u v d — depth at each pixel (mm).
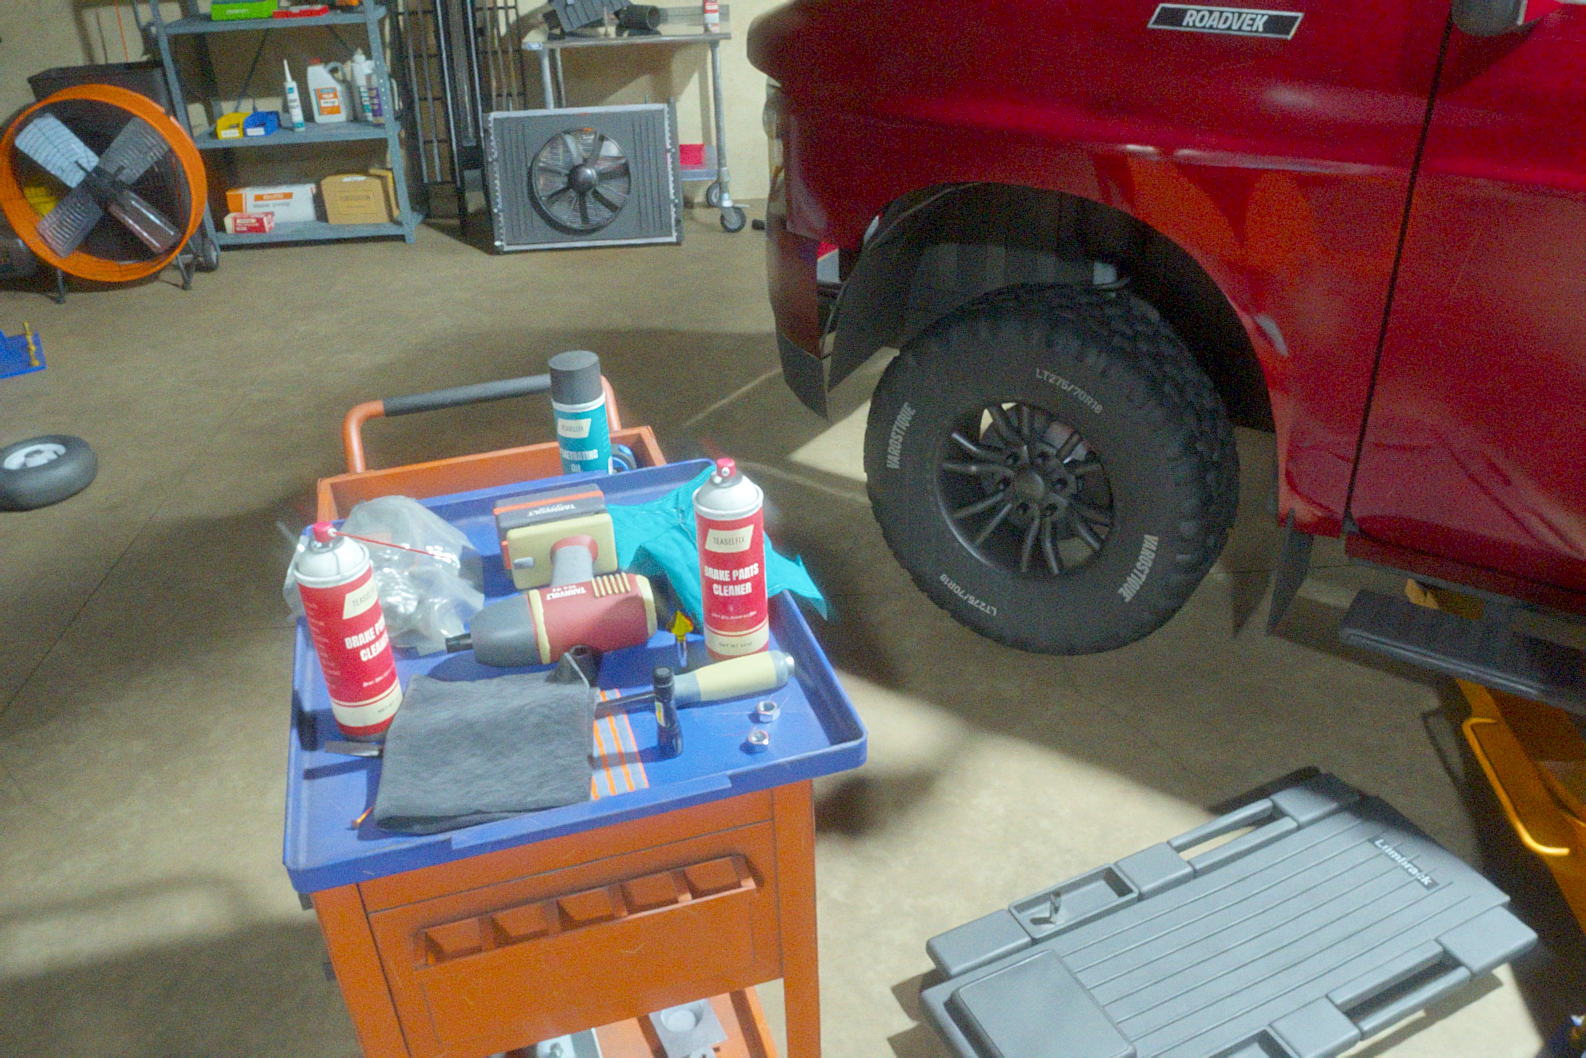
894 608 3083
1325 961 1998
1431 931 2033
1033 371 2523
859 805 2484
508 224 5558
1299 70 2000
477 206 6260
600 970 1220
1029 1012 1883
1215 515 2497
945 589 2912
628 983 1240
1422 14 1884
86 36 5734
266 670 2939
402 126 5763
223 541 3477
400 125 5728
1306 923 2067
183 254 5826
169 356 4723
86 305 5284
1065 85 2226
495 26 5595
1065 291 2613
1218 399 2544
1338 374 2160
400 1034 1181
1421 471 2168
